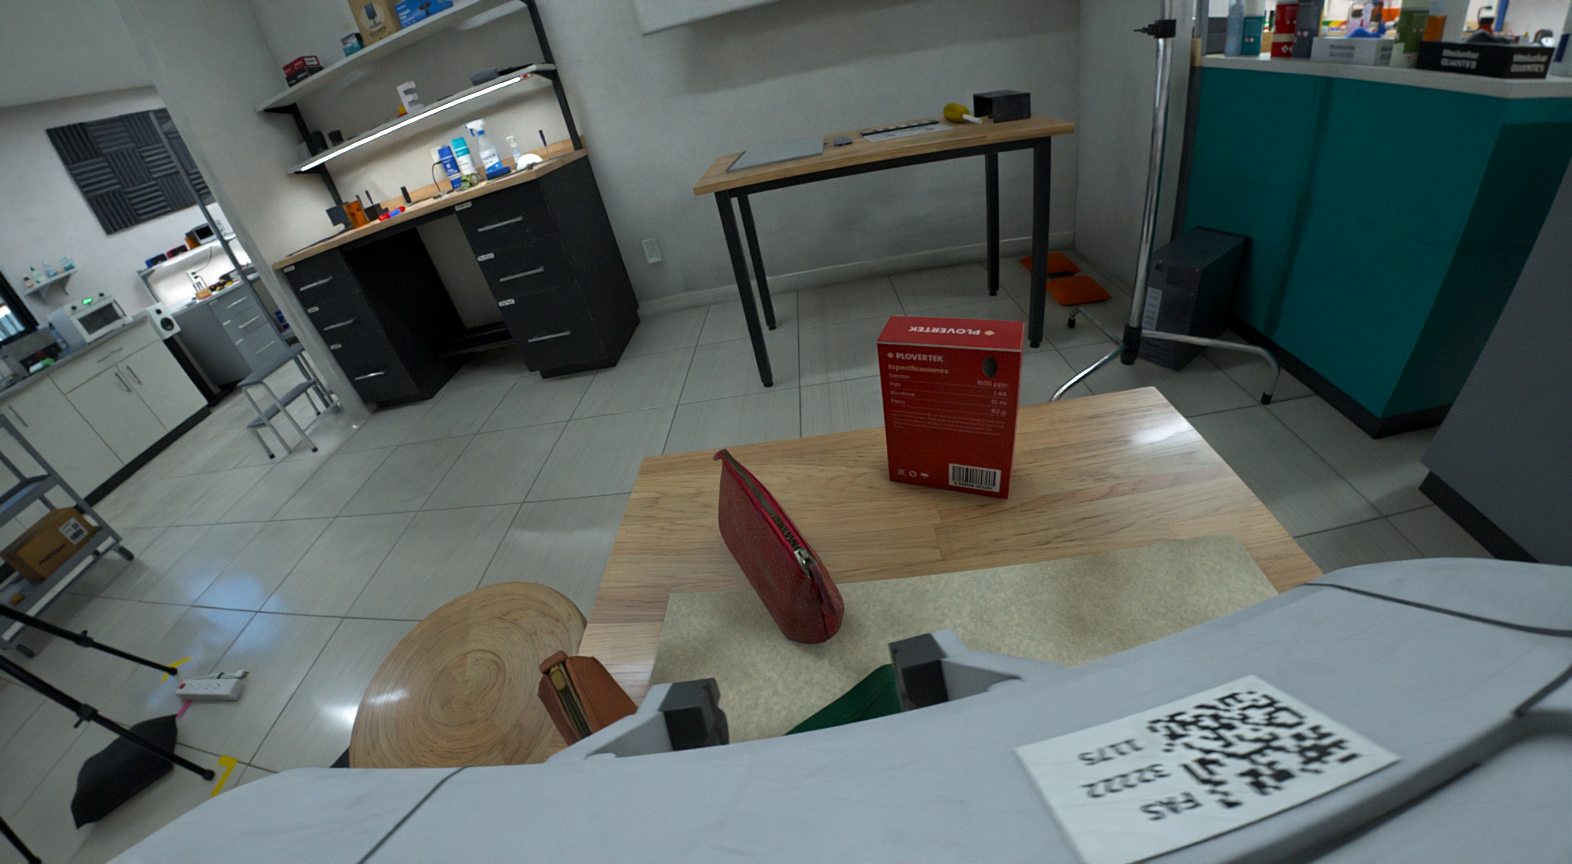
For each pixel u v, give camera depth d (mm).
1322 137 1015
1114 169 1857
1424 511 834
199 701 1117
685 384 2036
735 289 2606
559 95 2070
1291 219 1178
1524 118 587
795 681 376
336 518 1767
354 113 2174
